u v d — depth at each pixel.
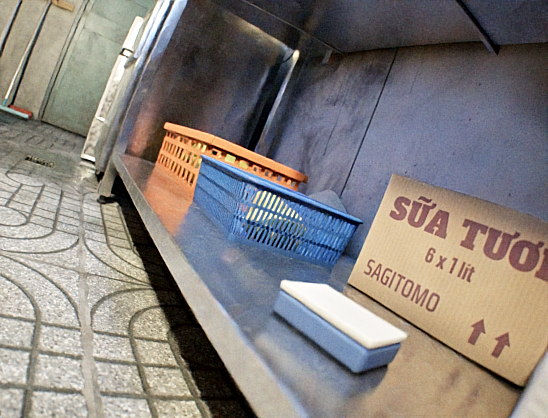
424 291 0.450
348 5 0.892
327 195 0.908
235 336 0.250
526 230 0.367
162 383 0.430
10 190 0.870
